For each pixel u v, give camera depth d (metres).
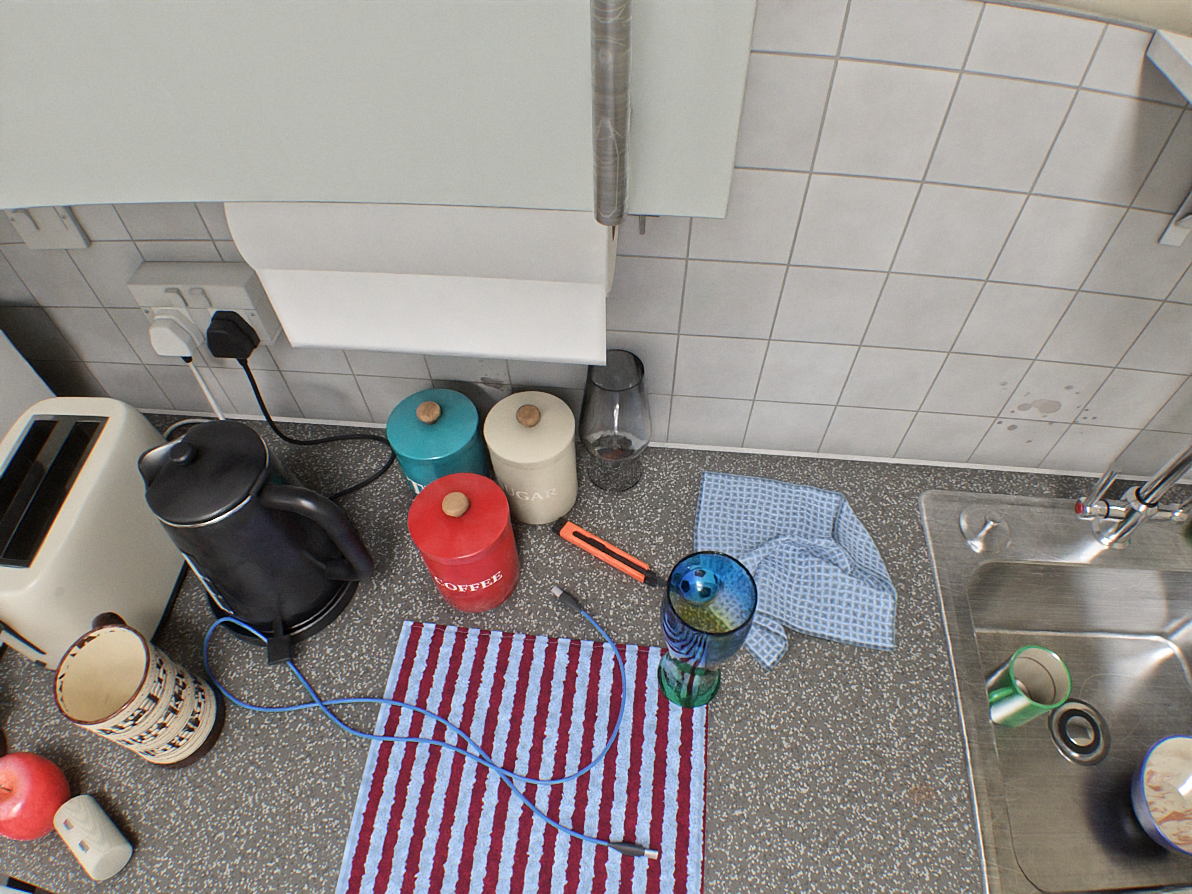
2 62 0.235
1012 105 0.520
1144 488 0.763
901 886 0.615
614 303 0.728
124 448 0.690
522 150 0.264
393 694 0.719
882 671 0.740
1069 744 0.848
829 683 0.733
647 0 0.216
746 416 0.858
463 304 0.429
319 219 0.381
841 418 0.847
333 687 0.726
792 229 0.638
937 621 0.774
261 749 0.685
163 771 0.667
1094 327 0.693
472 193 0.281
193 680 0.668
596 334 0.441
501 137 0.260
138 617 0.711
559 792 0.664
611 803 0.658
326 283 0.423
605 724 0.703
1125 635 0.934
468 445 0.758
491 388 0.854
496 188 0.278
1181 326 0.677
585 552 0.824
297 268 0.413
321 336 0.462
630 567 0.801
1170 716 0.864
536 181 0.274
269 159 0.273
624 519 0.851
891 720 0.709
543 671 0.735
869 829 0.646
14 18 0.220
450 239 0.384
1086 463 0.875
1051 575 0.834
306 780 0.669
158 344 0.730
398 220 0.379
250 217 0.383
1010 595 0.876
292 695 0.720
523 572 0.808
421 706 0.712
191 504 0.599
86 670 0.608
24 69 0.238
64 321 0.810
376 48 0.234
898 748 0.692
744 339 0.755
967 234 0.623
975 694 0.721
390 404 0.896
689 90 0.240
